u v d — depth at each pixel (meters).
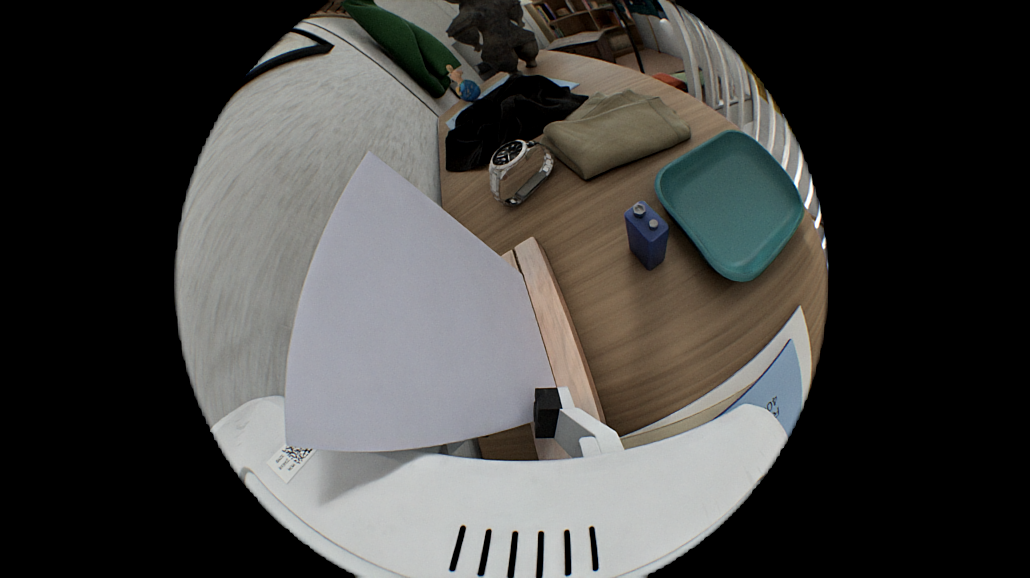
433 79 0.637
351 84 0.252
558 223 0.197
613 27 1.046
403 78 0.535
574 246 0.181
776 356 0.058
